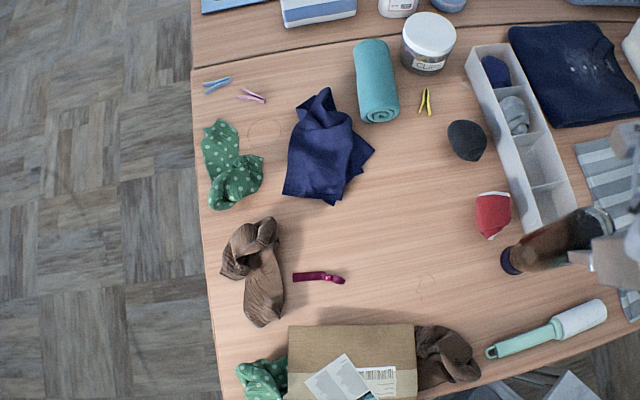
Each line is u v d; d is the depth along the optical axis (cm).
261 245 67.0
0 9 212.1
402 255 69.6
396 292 67.8
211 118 80.5
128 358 142.0
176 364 140.4
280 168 76.1
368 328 64.6
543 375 70.5
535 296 65.3
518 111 69.3
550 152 73.1
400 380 60.8
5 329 148.1
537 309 64.5
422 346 62.6
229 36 86.7
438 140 75.5
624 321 61.8
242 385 64.9
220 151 77.6
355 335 64.0
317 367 62.2
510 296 65.7
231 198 71.5
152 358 141.5
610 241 30.6
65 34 195.2
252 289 69.4
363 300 67.8
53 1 206.1
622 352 126.6
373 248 70.3
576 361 128.2
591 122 73.6
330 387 61.3
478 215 67.1
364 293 68.2
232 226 73.4
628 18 82.6
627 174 69.4
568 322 59.0
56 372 141.5
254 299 68.9
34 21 202.6
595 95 74.4
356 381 61.2
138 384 138.7
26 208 164.5
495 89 75.1
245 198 74.8
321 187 73.2
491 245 68.7
